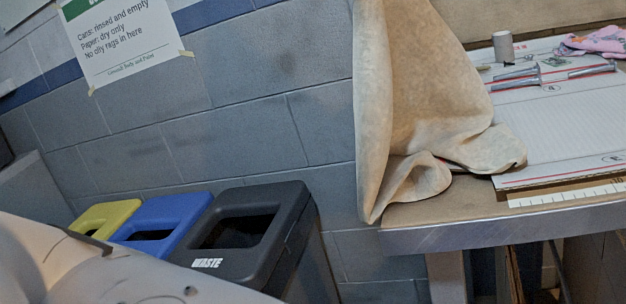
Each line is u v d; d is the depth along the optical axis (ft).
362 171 1.252
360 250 3.884
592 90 1.510
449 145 1.286
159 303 0.402
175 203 3.862
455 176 1.305
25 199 4.388
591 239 2.093
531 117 1.475
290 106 3.358
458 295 1.362
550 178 1.017
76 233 0.572
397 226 1.172
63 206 4.930
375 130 1.213
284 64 3.194
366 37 1.168
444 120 1.507
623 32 1.755
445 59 1.320
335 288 4.241
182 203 3.812
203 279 0.476
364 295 4.174
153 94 3.700
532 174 1.097
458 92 1.379
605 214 0.948
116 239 3.593
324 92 3.213
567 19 2.288
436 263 1.319
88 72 3.803
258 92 3.379
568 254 2.713
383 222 1.206
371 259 3.902
